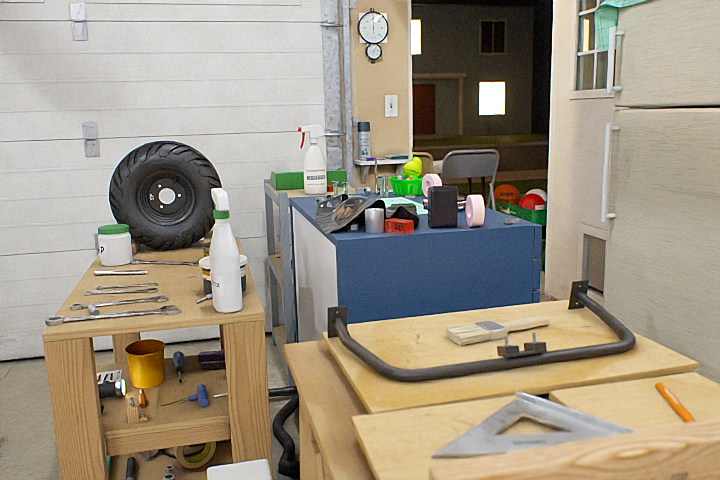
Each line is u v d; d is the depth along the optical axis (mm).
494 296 1388
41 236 3062
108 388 1540
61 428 1324
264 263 3350
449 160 4588
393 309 1336
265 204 3141
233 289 1372
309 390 984
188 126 3131
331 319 1111
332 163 3338
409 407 854
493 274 1378
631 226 2398
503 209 5326
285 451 2171
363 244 1293
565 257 3645
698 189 2058
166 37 3033
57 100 2968
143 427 1405
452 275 1354
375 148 3433
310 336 1807
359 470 761
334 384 1004
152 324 1329
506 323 1124
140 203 1991
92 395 1327
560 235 3684
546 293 3995
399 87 3404
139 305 1453
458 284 1362
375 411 843
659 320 2284
